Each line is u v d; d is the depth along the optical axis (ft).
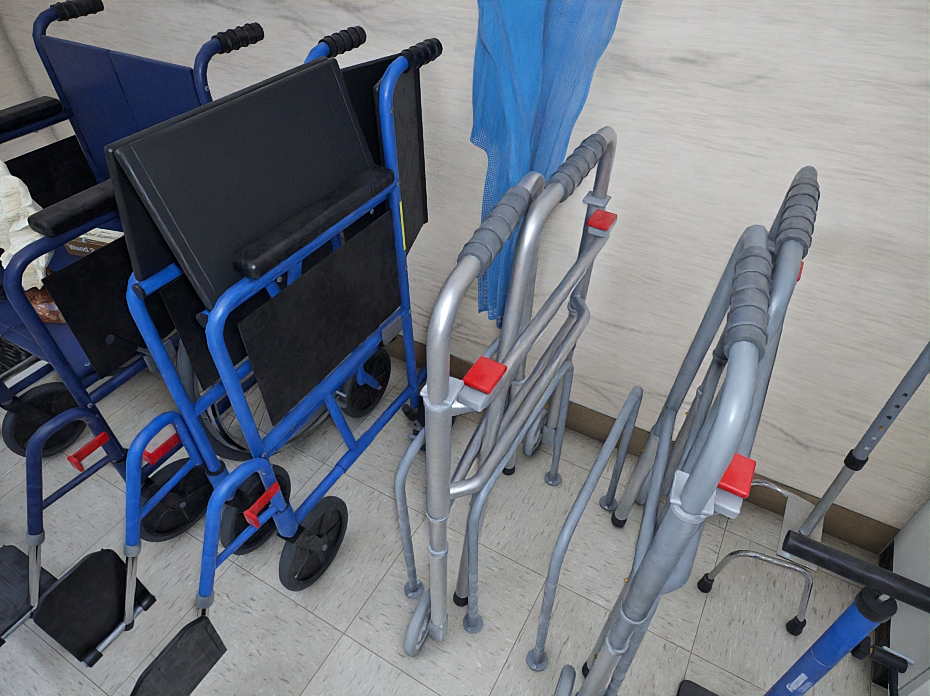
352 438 3.959
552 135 3.603
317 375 3.345
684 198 3.424
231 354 3.433
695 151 3.238
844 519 4.208
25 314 2.904
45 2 5.288
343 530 4.226
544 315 2.674
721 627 3.878
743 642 3.807
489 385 2.238
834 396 3.691
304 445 5.016
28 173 4.089
